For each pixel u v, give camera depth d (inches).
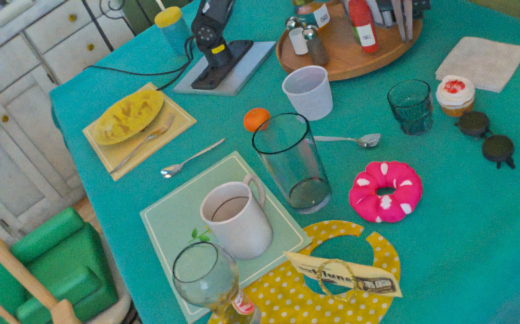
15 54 75.03
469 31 39.41
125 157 43.69
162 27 51.86
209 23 43.55
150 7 107.62
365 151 33.88
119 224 37.23
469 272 24.23
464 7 41.44
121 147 45.14
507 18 38.23
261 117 38.71
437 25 41.59
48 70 79.86
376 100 37.28
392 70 39.22
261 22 53.46
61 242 53.09
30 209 88.09
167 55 56.07
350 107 37.78
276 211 32.52
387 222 29.04
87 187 42.15
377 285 24.79
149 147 43.40
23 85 77.96
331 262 25.43
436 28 41.30
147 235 35.64
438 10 43.05
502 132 30.55
